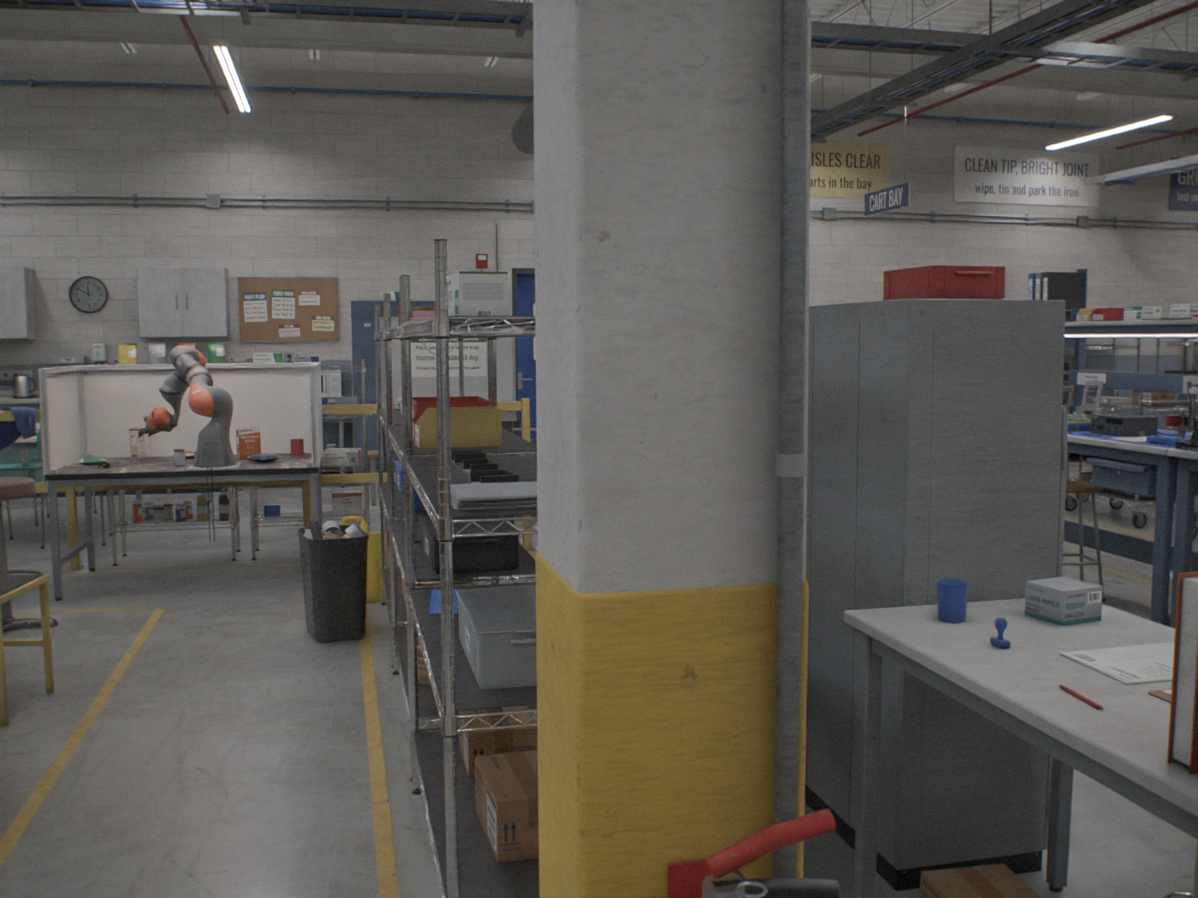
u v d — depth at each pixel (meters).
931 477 2.746
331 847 3.106
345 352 11.222
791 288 0.900
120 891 2.837
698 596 0.933
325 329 11.143
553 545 1.016
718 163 0.905
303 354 11.133
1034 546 2.829
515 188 11.447
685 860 0.953
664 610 0.927
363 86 11.022
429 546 3.756
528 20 6.437
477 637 2.419
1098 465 5.465
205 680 4.656
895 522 2.804
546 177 1.003
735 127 0.905
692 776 0.947
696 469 0.924
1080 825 3.202
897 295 3.005
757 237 0.918
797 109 0.886
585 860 0.933
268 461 6.613
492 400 4.729
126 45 9.863
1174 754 1.672
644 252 0.898
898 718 2.810
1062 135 12.775
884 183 12.324
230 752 3.832
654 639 0.928
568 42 0.895
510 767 2.772
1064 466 2.826
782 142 0.895
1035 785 2.898
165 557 7.343
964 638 2.408
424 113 11.177
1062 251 12.909
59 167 10.470
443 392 2.195
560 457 0.972
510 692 2.407
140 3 6.159
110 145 10.553
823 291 12.293
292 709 4.289
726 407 0.925
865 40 7.051
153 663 4.901
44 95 10.381
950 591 2.533
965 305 2.725
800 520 0.920
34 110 10.373
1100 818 3.246
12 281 10.179
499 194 11.417
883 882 2.884
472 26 6.681
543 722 1.082
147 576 6.741
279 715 4.219
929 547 2.763
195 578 6.685
